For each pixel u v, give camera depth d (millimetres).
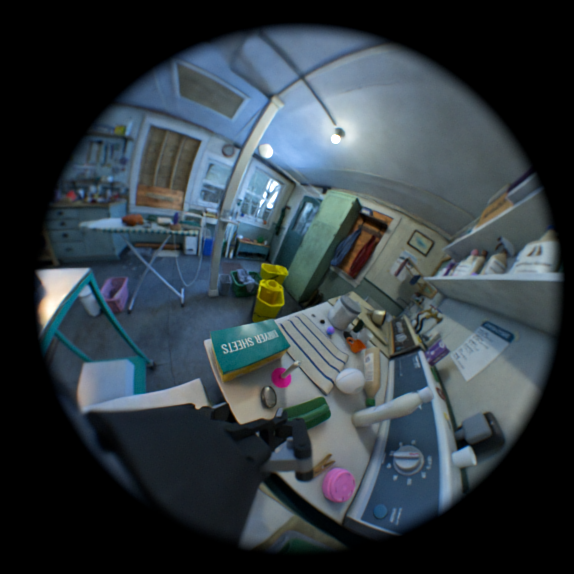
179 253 1657
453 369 228
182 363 642
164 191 978
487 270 161
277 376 256
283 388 237
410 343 495
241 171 736
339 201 1488
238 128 776
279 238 3062
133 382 233
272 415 174
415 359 364
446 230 840
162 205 1088
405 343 530
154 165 616
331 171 1377
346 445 146
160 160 633
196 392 147
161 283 1030
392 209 1331
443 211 667
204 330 991
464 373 168
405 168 595
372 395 259
